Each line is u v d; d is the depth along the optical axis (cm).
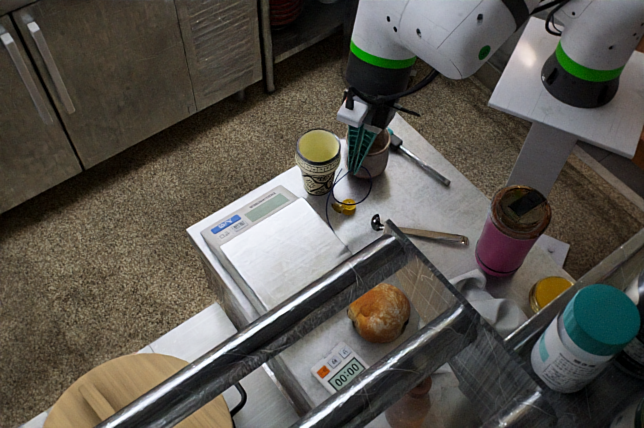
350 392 31.9
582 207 219.2
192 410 32.1
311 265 108.0
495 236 104.6
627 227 215.1
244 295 111.7
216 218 120.2
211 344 121.5
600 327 42.5
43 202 217.5
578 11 118.5
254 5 206.1
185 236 211.0
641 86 134.9
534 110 130.9
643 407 40.5
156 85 202.8
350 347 105.3
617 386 50.6
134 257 206.5
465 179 125.8
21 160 190.3
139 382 106.7
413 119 239.7
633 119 129.9
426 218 120.7
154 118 212.4
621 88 134.6
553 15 125.1
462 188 124.6
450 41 82.8
